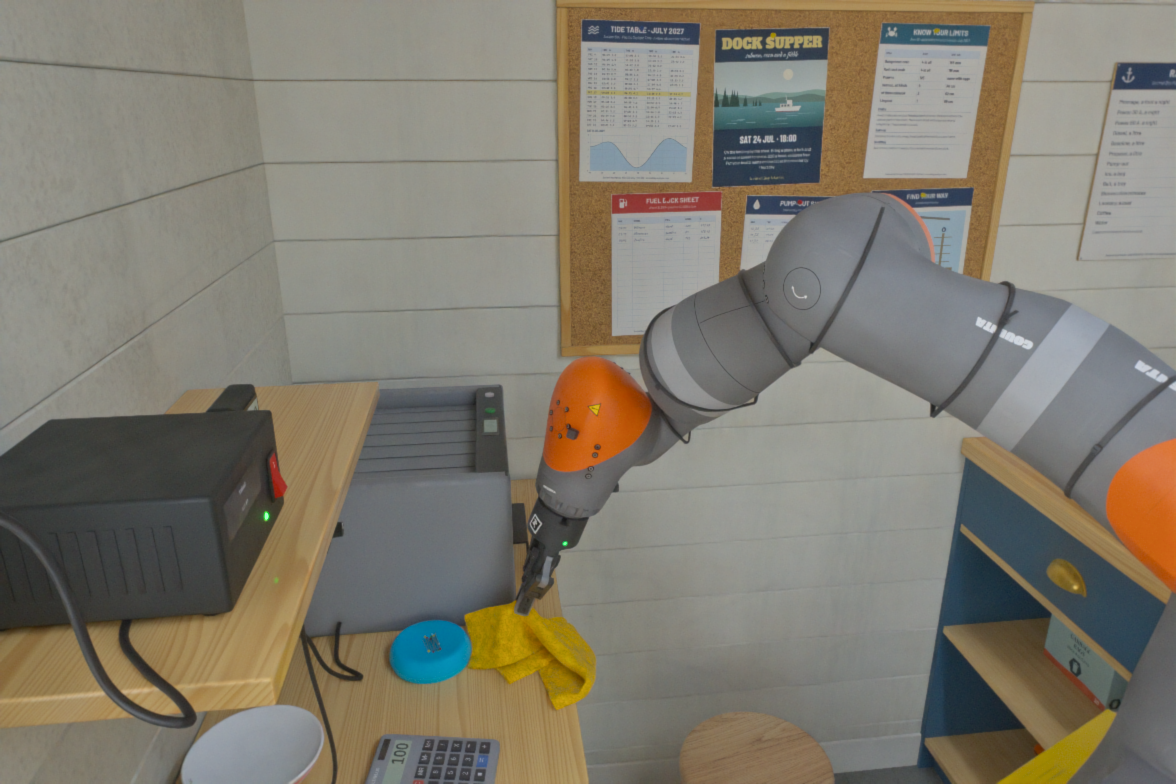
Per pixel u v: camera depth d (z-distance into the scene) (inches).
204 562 22.38
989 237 66.85
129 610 22.57
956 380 27.95
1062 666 72.92
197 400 40.24
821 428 71.62
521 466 69.24
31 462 23.85
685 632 76.98
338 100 58.10
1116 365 26.03
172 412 38.71
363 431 37.23
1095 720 38.17
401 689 44.03
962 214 66.09
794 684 80.67
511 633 45.48
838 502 74.35
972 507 73.53
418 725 41.50
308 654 32.03
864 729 83.74
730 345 34.11
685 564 74.50
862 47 60.86
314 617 47.65
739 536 74.23
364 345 64.15
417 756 38.64
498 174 61.14
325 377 64.60
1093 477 26.07
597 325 65.40
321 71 57.35
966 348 27.39
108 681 18.92
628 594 74.80
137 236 36.87
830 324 28.47
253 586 24.89
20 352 27.30
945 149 64.15
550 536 42.99
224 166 49.74
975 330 27.25
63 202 30.52
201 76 47.63
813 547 75.62
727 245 64.57
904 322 27.60
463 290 63.69
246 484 24.70
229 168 50.70
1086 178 67.04
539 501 43.44
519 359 66.10
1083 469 26.22
